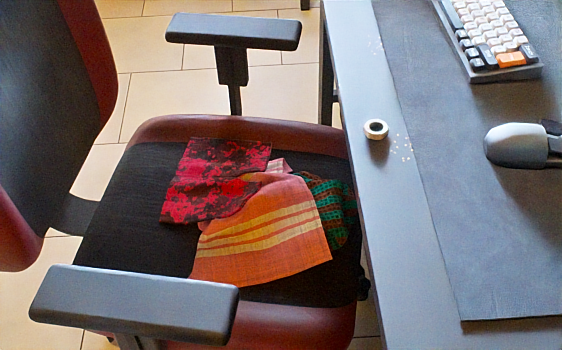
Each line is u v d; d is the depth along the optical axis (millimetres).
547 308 650
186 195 1108
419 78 916
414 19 1022
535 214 736
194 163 1159
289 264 995
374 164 802
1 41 881
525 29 995
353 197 1095
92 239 1056
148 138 1220
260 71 2135
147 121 1242
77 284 775
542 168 782
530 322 642
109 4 2453
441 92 893
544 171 783
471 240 712
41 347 1443
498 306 653
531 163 778
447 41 978
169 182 1139
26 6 937
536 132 776
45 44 979
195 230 1061
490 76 895
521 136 775
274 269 992
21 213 925
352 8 1055
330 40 994
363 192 770
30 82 940
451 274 681
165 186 1132
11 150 898
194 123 1222
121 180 1147
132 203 1106
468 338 632
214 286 768
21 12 925
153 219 1080
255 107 2007
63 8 1025
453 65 936
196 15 1185
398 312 654
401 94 892
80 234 1134
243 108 2005
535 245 705
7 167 891
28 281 1569
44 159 977
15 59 908
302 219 1029
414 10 1040
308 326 918
